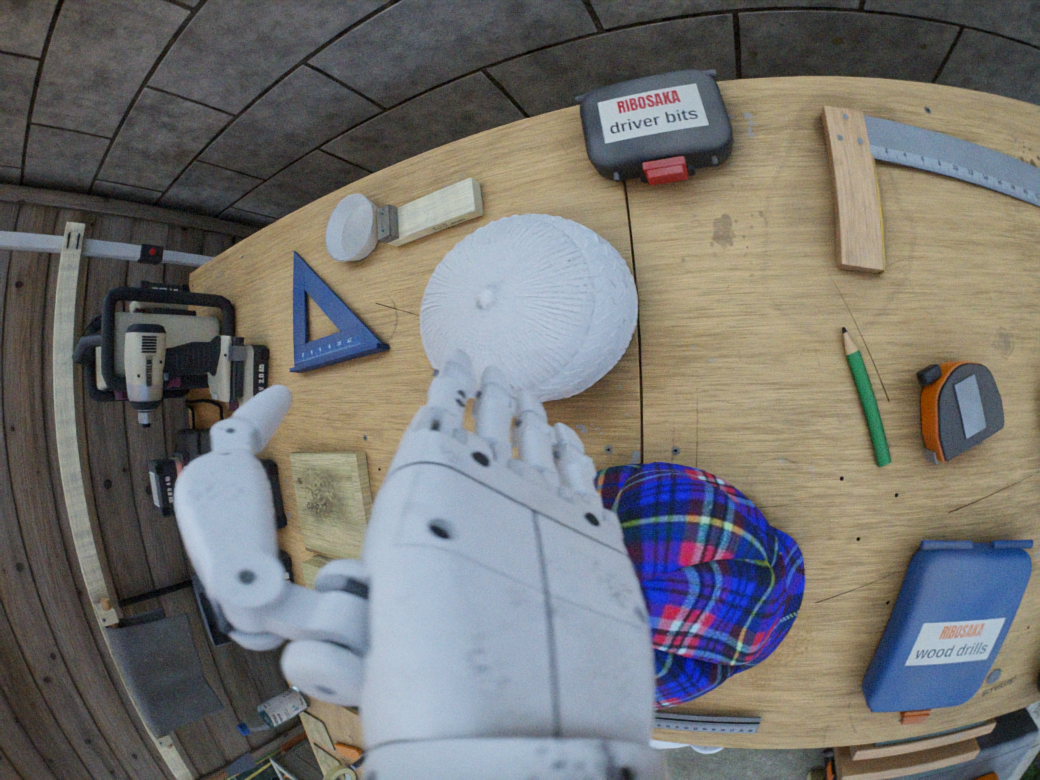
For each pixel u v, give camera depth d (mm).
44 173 521
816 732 261
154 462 652
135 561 798
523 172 401
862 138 232
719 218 317
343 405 531
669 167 298
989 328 196
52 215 589
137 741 612
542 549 94
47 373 624
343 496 509
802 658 281
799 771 864
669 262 341
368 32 495
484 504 96
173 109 544
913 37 301
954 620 178
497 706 54
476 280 298
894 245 242
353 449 526
